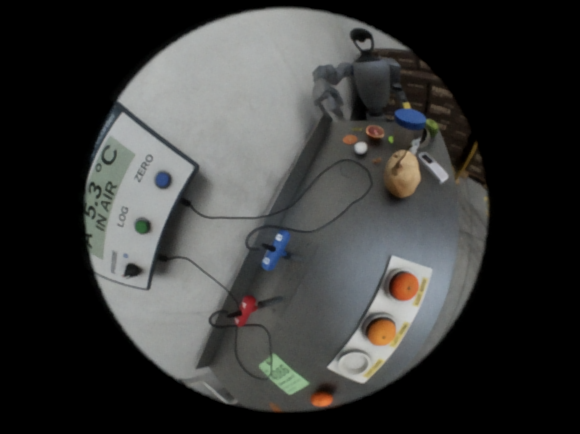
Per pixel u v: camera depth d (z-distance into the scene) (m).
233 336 0.313
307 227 0.379
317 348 0.203
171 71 0.100
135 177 0.107
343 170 0.398
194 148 0.224
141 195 0.121
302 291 0.300
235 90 0.237
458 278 0.337
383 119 0.536
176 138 0.184
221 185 0.305
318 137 0.489
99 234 0.058
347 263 0.278
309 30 0.273
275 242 0.225
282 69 0.307
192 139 0.213
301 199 0.435
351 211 0.329
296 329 0.253
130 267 0.105
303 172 0.466
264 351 0.247
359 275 0.250
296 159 0.420
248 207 0.395
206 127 0.227
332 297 0.257
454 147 0.423
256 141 0.348
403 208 0.251
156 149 0.123
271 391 0.147
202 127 0.220
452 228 0.150
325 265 0.303
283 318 0.284
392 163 0.237
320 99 0.316
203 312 0.321
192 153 0.224
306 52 0.343
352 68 0.352
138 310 0.134
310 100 0.482
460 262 0.376
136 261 0.119
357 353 0.142
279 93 0.344
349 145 0.429
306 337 0.231
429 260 0.168
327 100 0.295
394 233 0.244
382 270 0.226
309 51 0.352
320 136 0.501
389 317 0.154
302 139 0.517
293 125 0.448
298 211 0.420
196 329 0.294
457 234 0.135
